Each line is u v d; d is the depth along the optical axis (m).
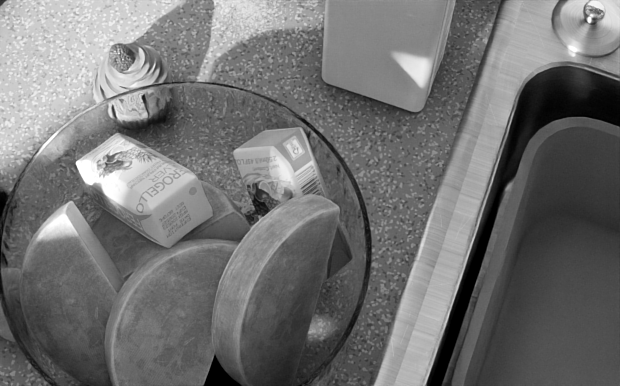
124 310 0.700
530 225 1.053
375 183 0.895
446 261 0.865
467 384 0.897
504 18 0.961
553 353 1.010
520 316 1.025
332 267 0.758
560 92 0.982
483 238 1.056
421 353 0.833
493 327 1.001
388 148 0.909
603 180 1.006
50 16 0.960
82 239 0.714
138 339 0.704
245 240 0.699
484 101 0.925
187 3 0.967
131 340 0.702
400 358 0.831
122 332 0.700
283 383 0.743
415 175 0.899
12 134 0.910
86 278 0.720
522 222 1.004
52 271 0.718
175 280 0.709
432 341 0.837
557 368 1.004
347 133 0.914
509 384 0.997
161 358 0.709
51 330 0.731
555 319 1.024
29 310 0.727
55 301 0.725
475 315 0.881
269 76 0.936
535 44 0.952
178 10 0.964
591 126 0.955
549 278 1.041
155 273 0.705
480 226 0.925
